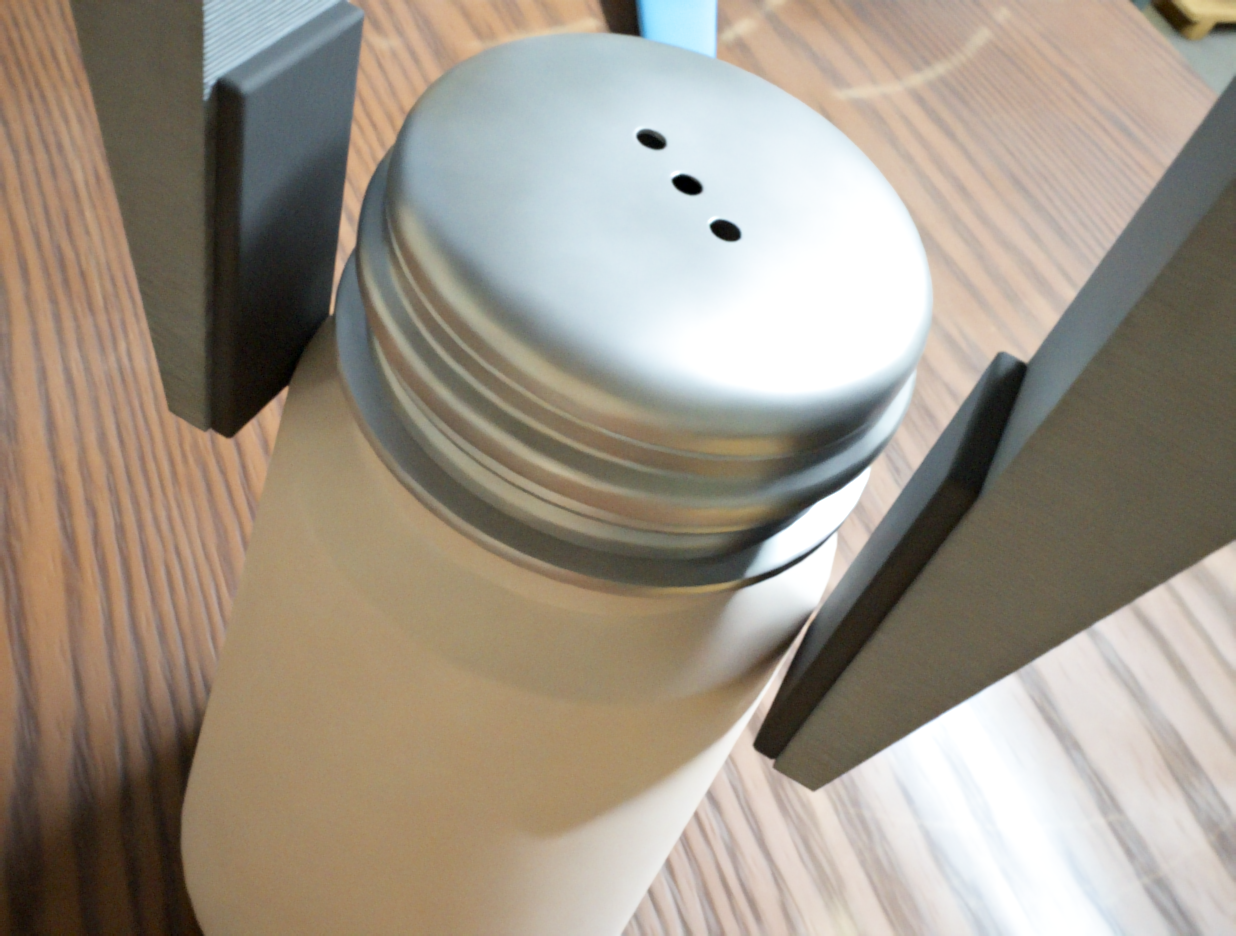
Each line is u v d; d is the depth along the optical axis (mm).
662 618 87
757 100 87
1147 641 218
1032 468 63
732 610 90
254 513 183
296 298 93
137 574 172
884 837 180
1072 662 210
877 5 332
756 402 70
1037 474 63
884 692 79
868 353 74
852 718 82
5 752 153
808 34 313
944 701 77
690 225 76
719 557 81
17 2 236
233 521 181
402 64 258
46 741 155
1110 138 324
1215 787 203
